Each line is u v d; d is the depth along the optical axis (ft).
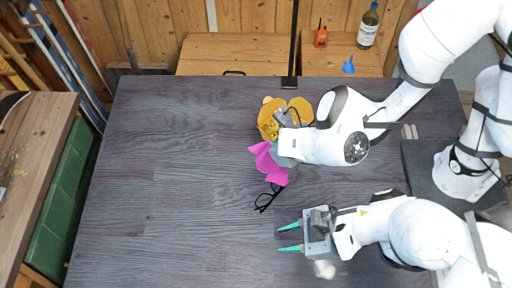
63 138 4.159
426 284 3.586
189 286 3.606
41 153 3.983
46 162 3.922
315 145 2.890
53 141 4.065
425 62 2.405
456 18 2.206
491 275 1.693
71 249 4.462
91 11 6.556
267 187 4.170
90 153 4.860
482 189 3.920
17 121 4.219
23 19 5.256
